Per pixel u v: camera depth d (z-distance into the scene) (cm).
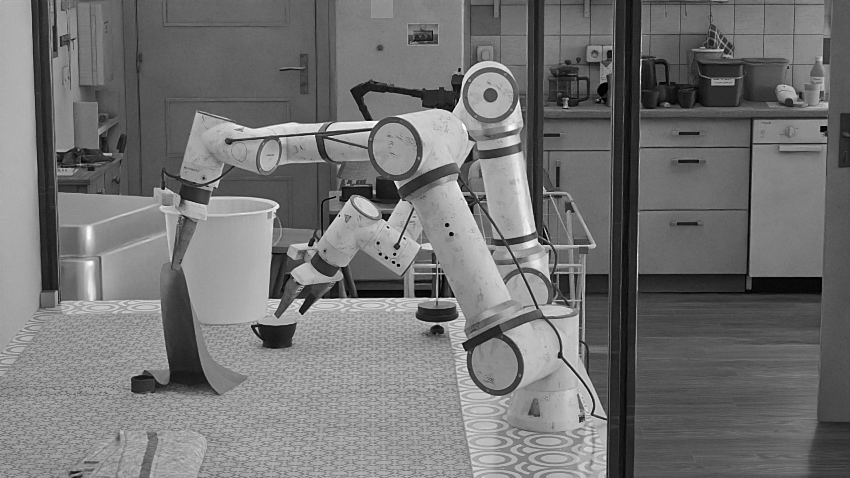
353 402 366.3
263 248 436.7
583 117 886.4
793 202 894.7
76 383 381.5
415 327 432.0
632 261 288.9
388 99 879.4
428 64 876.6
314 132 357.7
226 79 945.0
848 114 657.7
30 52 445.2
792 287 911.3
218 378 378.6
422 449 334.2
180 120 948.5
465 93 385.9
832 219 664.9
